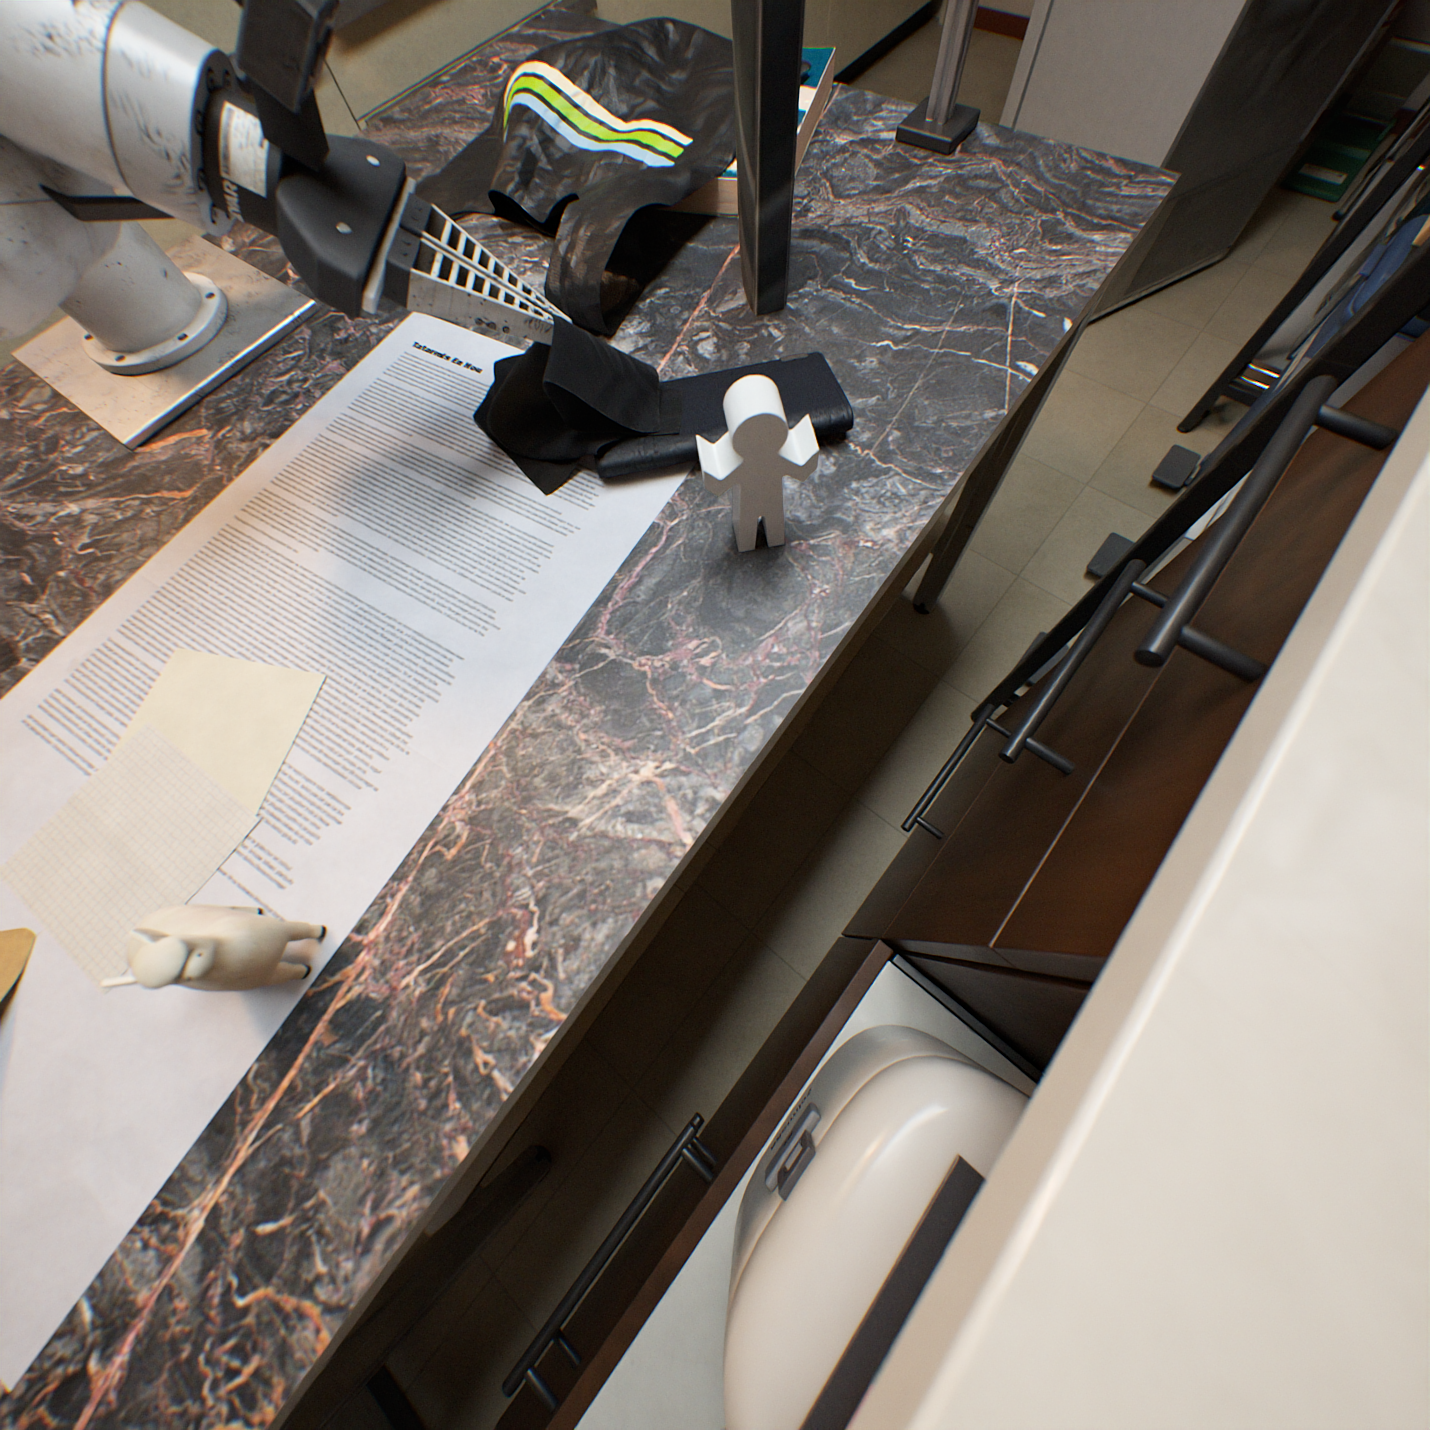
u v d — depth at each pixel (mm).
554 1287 804
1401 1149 119
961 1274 126
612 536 401
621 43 541
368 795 342
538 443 431
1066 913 246
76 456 473
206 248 557
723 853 1011
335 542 417
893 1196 304
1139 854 224
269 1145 278
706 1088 880
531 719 353
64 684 388
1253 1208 117
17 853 344
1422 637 160
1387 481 197
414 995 298
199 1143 280
